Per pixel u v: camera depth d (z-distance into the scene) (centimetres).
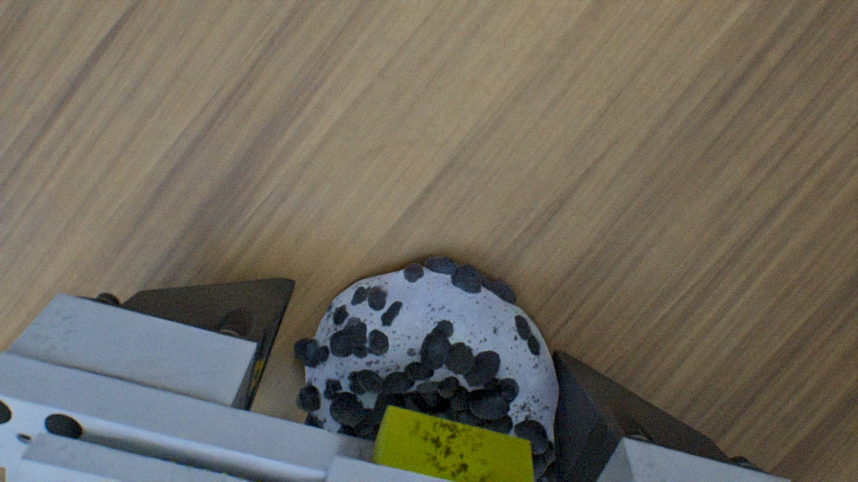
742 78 21.9
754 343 23.1
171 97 21.9
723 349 23.1
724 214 22.5
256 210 22.4
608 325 23.0
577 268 22.7
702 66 21.8
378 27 21.6
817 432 23.6
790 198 22.4
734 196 22.4
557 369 21.8
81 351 13.6
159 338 14.4
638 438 16.7
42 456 11.5
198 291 17.9
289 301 22.8
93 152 22.1
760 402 23.4
